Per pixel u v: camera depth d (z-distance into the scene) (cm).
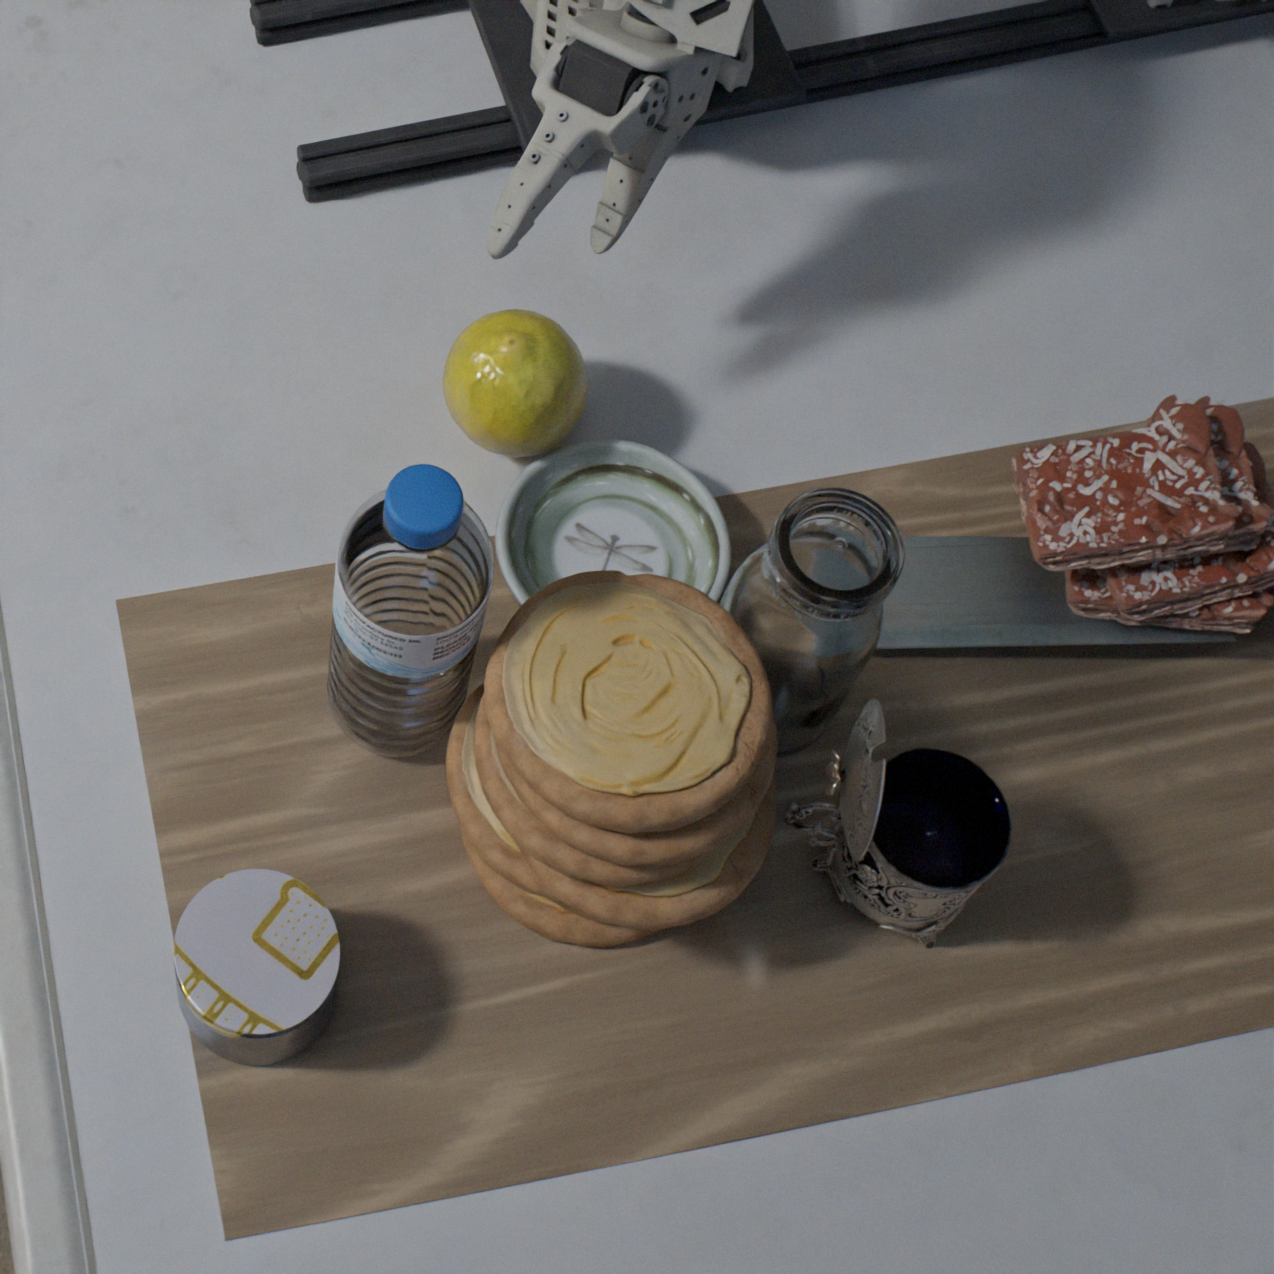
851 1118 79.0
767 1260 76.5
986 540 90.3
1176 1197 77.1
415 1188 78.2
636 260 99.2
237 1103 79.9
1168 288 97.6
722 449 93.9
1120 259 98.5
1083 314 97.0
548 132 84.8
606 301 98.0
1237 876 83.2
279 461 94.2
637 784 73.8
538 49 100.2
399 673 78.8
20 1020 81.7
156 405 95.9
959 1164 78.0
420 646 76.7
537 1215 77.6
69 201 101.7
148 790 86.5
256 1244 77.4
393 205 101.1
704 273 98.7
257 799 86.1
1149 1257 76.1
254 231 100.6
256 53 106.1
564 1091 79.8
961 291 97.8
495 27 103.0
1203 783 85.2
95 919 83.9
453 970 82.3
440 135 101.0
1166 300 97.2
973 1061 79.9
